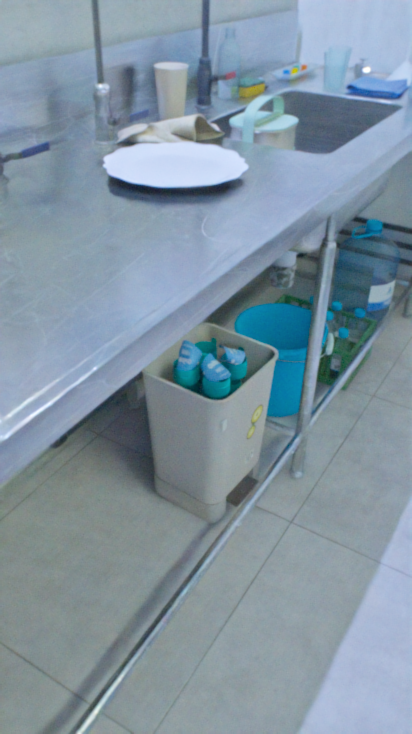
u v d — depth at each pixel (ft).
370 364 6.893
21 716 3.773
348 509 5.166
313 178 3.899
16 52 3.975
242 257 2.869
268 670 4.035
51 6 4.095
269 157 4.241
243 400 4.501
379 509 5.172
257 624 4.299
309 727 3.752
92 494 5.248
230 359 4.593
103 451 5.677
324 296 4.434
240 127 4.737
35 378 2.123
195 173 3.877
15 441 1.881
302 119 6.168
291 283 6.031
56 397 1.996
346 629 4.281
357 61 6.932
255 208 3.459
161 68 4.717
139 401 6.282
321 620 4.333
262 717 3.794
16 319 2.437
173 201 3.522
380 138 4.680
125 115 4.923
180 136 4.428
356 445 5.808
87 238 3.081
